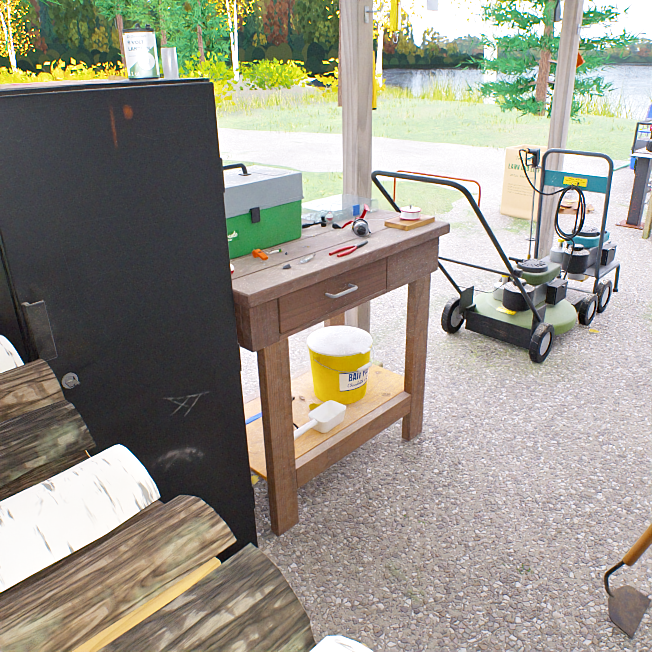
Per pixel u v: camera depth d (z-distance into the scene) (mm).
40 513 617
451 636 1515
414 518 1917
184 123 1216
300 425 2037
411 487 2056
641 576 1667
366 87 2231
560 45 3442
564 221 5255
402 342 3098
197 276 1351
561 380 2695
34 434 739
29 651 474
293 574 1717
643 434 2301
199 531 592
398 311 3473
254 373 2827
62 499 635
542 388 2642
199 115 1236
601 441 2268
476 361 2887
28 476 738
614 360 2864
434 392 2633
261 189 1695
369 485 2071
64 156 1057
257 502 2003
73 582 530
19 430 741
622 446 2233
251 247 1733
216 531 596
